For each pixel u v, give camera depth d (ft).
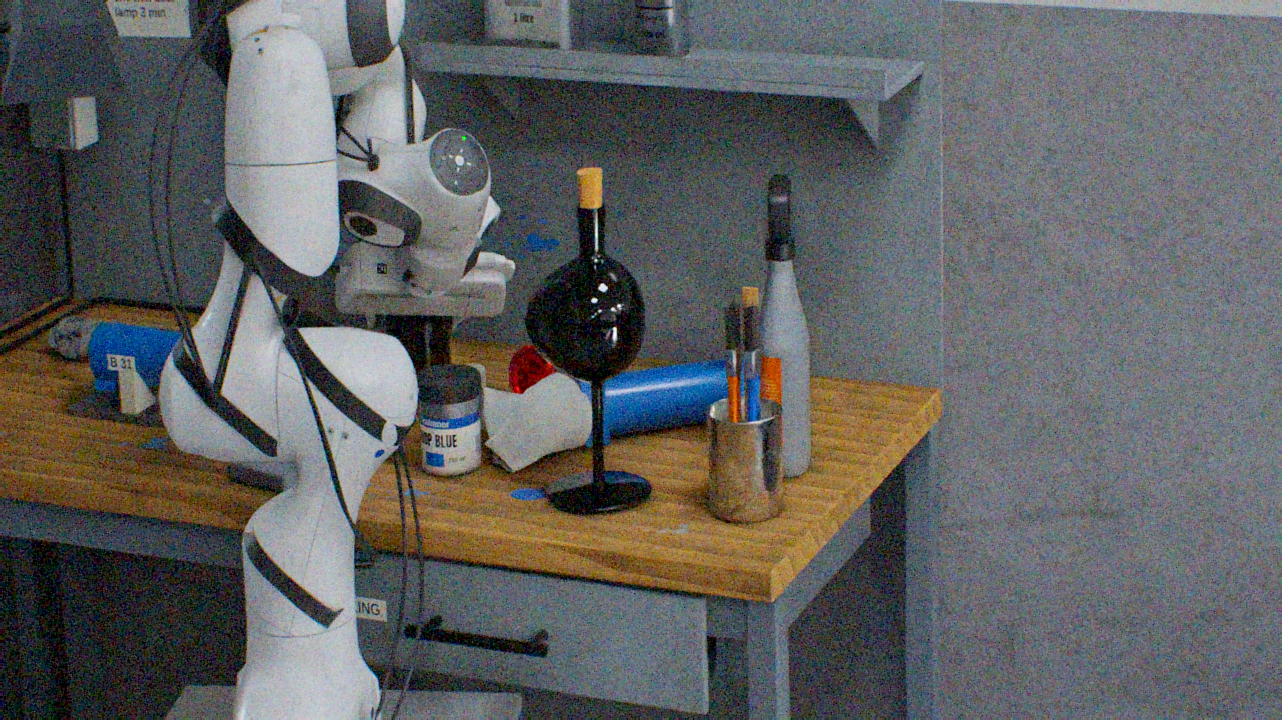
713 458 10.573
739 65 11.350
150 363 11.800
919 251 11.719
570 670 10.586
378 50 9.772
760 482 10.532
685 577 10.298
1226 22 11.063
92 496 11.256
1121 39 11.239
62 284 13.433
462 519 10.720
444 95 12.423
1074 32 11.307
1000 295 11.665
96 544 11.365
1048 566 11.839
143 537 11.267
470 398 11.071
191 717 10.479
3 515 11.516
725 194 12.003
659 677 10.445
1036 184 11.503
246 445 9.652
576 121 12.202
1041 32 11.360
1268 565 11.467
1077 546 11.769
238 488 11.104
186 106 12.952
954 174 11.630
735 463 10.512
